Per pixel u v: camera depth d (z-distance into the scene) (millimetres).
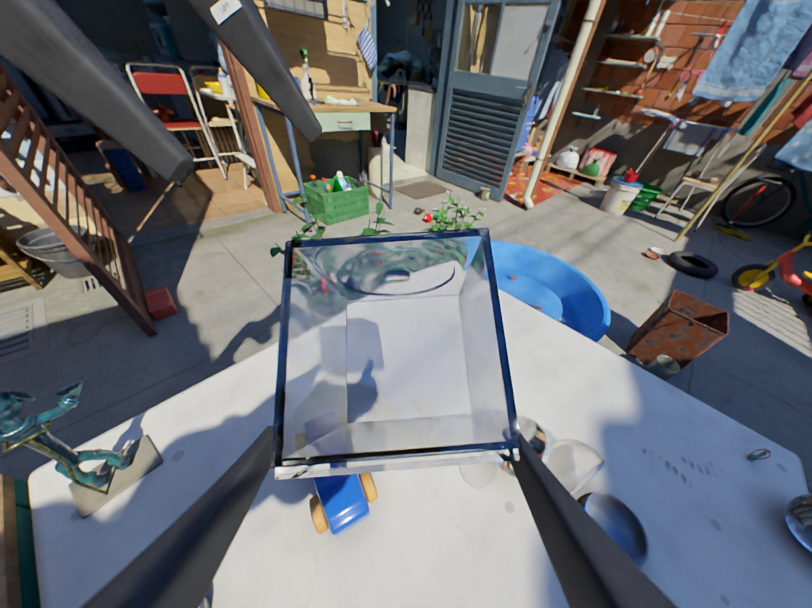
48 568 222
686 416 401
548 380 424
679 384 1347
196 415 328
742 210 3129
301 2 1537
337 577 239
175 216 2057
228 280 1572
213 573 55
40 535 236
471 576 248
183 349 1195
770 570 272
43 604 208
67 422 925
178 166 62
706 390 1336
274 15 1633
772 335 1736
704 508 310
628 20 3391
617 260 2292
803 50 2072
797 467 359
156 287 1465
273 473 292
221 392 354
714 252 2656
